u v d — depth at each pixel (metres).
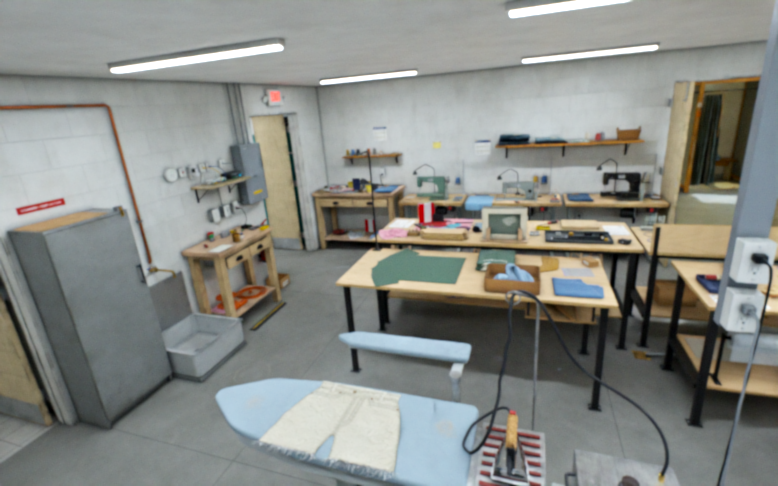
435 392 3.025
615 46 3.754
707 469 2.260
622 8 1.973
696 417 2.534
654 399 2.792
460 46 2.902
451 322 3.964
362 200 5.842
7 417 3.118
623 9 2.001
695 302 3.326
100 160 3.099
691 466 2.285
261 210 4.990
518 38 2.727
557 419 2.687
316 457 1.413
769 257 1.058
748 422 2.546
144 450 2.699
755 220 1.081
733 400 2.730
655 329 3.590
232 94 4.440
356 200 5.873
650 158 5.015
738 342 2.362
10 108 2.527
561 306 2.843
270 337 3.950
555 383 3.021
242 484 2.392
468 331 3.787
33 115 2.672
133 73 2.973
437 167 5.926
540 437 1.458
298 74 4.054
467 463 1.345
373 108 5.962
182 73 3.209
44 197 2.748
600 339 2.578
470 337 3.689
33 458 2.705
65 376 2.875
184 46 2.067
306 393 1.737
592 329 3.665
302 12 1.556
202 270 4.112
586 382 3.006
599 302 2.489
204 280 4.142
